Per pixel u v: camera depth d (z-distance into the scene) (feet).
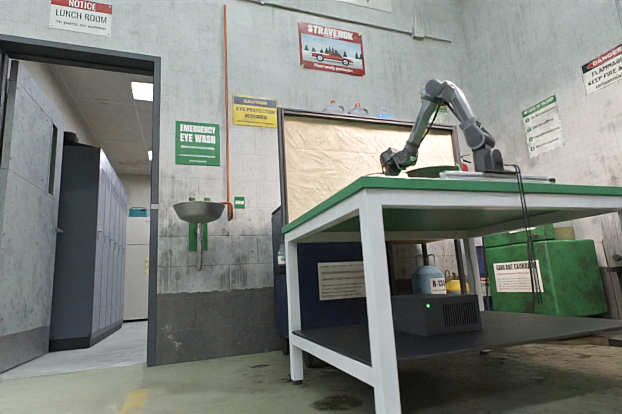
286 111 6.183
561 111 8.956
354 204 3.373
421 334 4.258
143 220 19.323
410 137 4.651
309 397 4.678
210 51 8.932
